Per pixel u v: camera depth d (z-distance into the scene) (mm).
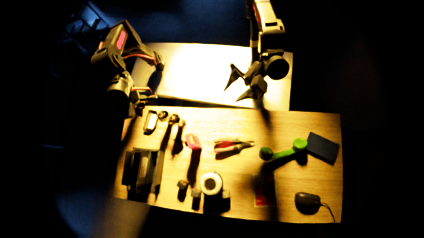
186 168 749
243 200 681
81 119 2061
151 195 744
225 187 705
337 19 1831
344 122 1491
